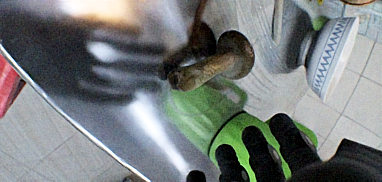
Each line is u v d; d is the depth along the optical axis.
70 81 0.082
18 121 0.655
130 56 0.097
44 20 0.063
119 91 0.102
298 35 0.217
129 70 0.100
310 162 0.065
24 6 0.055
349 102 0.759
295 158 0.071
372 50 0.530
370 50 0.538
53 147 0.824
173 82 0.109
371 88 0.610
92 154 1.003
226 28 0.130
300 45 0.236
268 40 0.174
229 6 0.121
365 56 0.572
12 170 0.709
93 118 0.100
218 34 0.128
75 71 0.082
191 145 0.177
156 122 0.132
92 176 1.079
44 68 0.071
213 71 0.111
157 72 0.112
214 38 0.128
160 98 0.124
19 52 0.061
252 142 0.100
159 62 0.110
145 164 0.148
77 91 0.087
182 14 0.103
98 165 1.069
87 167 1.021
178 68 0.112
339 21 0.197
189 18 0.107
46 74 0.073
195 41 0.119
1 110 0.274
